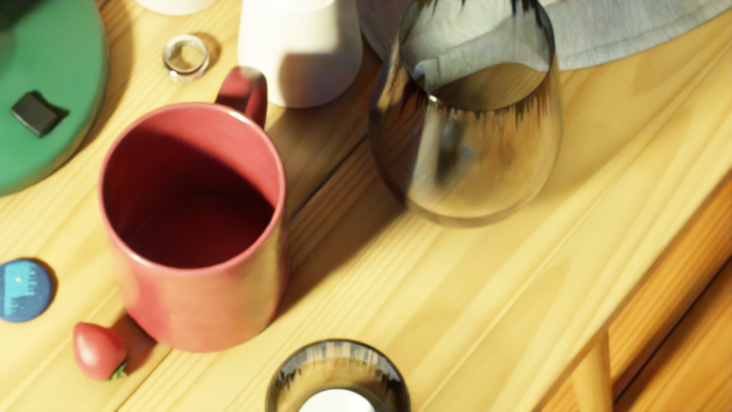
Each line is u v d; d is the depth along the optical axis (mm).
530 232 957
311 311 939
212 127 890
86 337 905
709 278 1738
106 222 849
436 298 942
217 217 953
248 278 866
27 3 976
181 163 923
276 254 877
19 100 952
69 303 938
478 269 949
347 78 977
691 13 1006
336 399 906
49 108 957
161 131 887
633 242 956
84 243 951
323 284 944
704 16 1005
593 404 1614
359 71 991
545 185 967
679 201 965
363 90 986
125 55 992
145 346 930
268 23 924
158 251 945
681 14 1005
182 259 944
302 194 963
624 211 962
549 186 967
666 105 986
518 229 957
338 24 932
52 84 961
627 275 949
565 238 956
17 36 966
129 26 999
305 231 955
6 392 920
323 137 975
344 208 960
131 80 986
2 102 953
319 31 927
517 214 961
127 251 844
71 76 965
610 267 950
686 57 997
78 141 963
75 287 942
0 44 958
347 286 944
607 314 941
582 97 987
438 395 923
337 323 936
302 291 943
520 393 924
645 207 963
